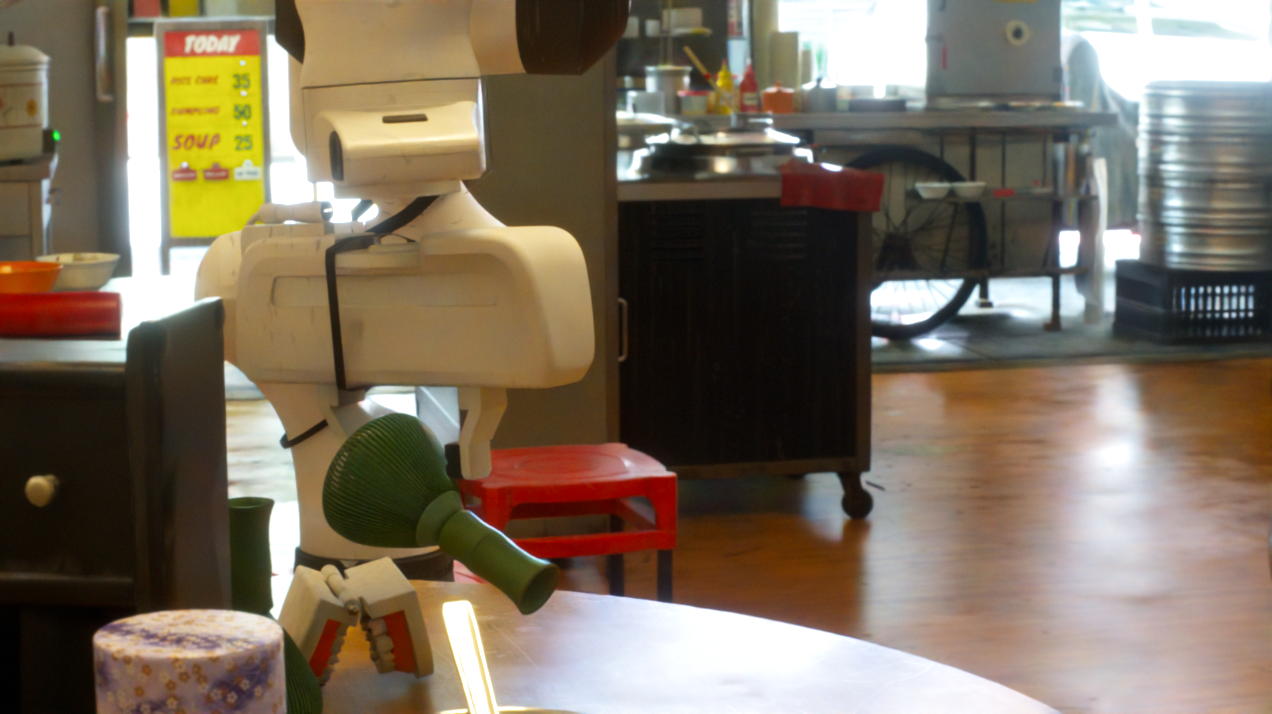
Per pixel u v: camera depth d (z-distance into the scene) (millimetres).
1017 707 1254
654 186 5163
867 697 1277
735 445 5287
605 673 1329
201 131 9863
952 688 1292
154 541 1037
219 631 947
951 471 5956
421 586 1534
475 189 4679
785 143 5342
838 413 5329
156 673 911
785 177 5219
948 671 1326
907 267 8393
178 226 9808
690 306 5221
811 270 5270
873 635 4389
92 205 6908
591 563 4989
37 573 1065
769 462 5307
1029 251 8496
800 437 5317
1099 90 10287
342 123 1111
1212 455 6129
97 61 6338
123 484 1056
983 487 5750
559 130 4700
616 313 4771
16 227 5601
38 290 3175
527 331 1115
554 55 1232
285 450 6304
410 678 1320
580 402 4784
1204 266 8148
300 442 1770
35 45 6809
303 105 1143
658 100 8268
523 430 4766
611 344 4777
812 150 5626
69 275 3352
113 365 1048
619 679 1317
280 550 5119
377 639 1288
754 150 5248
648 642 1395
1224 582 4752
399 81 1145
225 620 965
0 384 1052
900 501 5596
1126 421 6657
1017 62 8485
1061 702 3938
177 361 1055
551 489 3414
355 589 1300
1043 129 8309
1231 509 5455
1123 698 3953
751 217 5224
